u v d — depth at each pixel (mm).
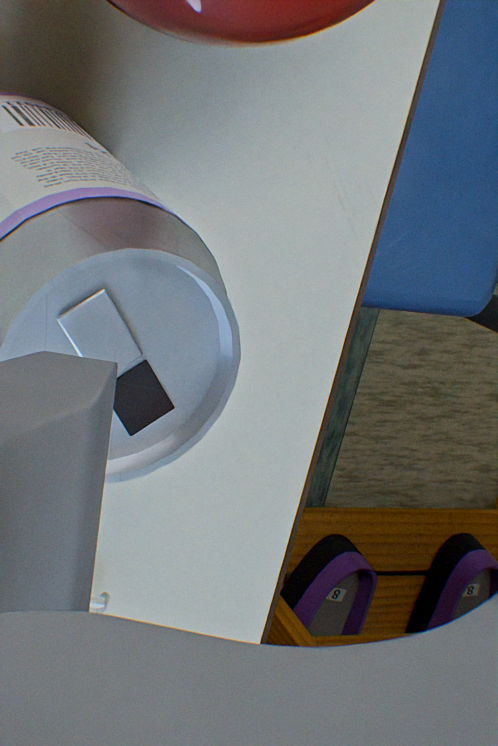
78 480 199
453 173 799
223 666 142
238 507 496
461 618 156
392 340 1434
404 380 1461
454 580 1462
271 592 518
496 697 144
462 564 1460
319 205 457
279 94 434
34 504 190
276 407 484
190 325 319
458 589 1455
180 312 317
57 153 340
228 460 485
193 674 140
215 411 325
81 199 313
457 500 1561
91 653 140
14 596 194
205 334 322
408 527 1468
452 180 801
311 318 474
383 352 1436
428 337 1450
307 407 489
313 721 136
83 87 409
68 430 192
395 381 1457
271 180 446
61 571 204
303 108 440
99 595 488
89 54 406
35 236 305
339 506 1499
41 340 306
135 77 414
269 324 468
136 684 137
